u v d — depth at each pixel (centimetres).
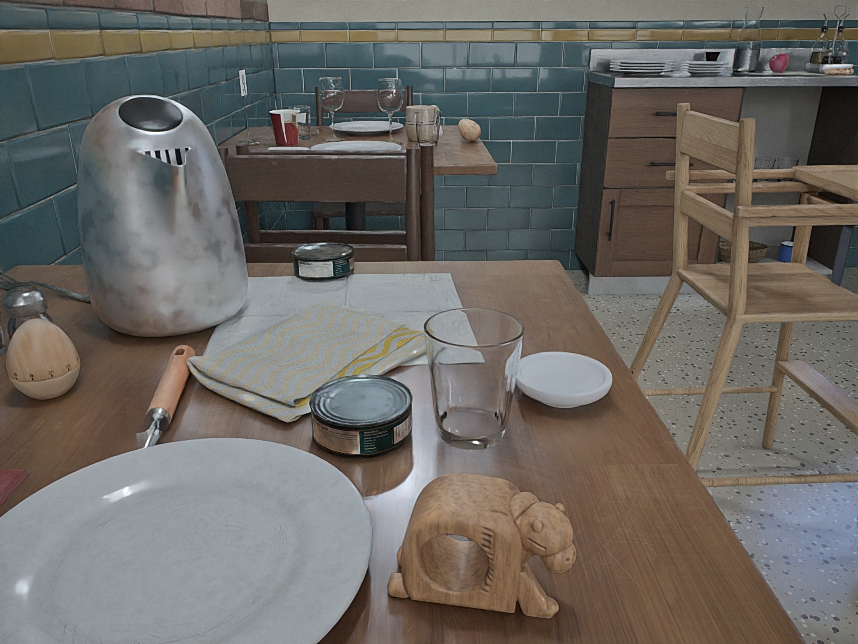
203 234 73.6
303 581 40.7
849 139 283.9
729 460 186.4
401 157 129.7
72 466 54.5
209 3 203.4
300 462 51.4
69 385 64.7
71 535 45.4
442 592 40.4
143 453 52.5
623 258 291.2
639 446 56.8
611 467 54.1
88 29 127.3
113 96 137.1
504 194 319.4
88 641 37.5
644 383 227.2
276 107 303.4
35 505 46.9
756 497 171.6
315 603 38.8
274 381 65.6
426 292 90.3
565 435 58.4
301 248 98.2
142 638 37.7
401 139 218.3
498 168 314.7
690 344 255.3
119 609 39.6
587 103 301.6
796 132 309.5
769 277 153.3
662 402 215.6
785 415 208.1
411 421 57.9
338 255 94.5
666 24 292.8
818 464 184.6
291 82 298.7
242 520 46.8
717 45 296.5
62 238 116.8
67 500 47.6
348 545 43.1
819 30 295.0
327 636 39.1
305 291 90.8
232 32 229.4
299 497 48.1
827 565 149.8
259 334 74.9
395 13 289.0
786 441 194.9
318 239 145.2
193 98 187.6
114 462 51.5
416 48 294.5
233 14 231.6
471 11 289.3
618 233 286.9
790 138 310.4
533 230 326.4
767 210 123.5
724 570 43.7
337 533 44.3
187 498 49.0
